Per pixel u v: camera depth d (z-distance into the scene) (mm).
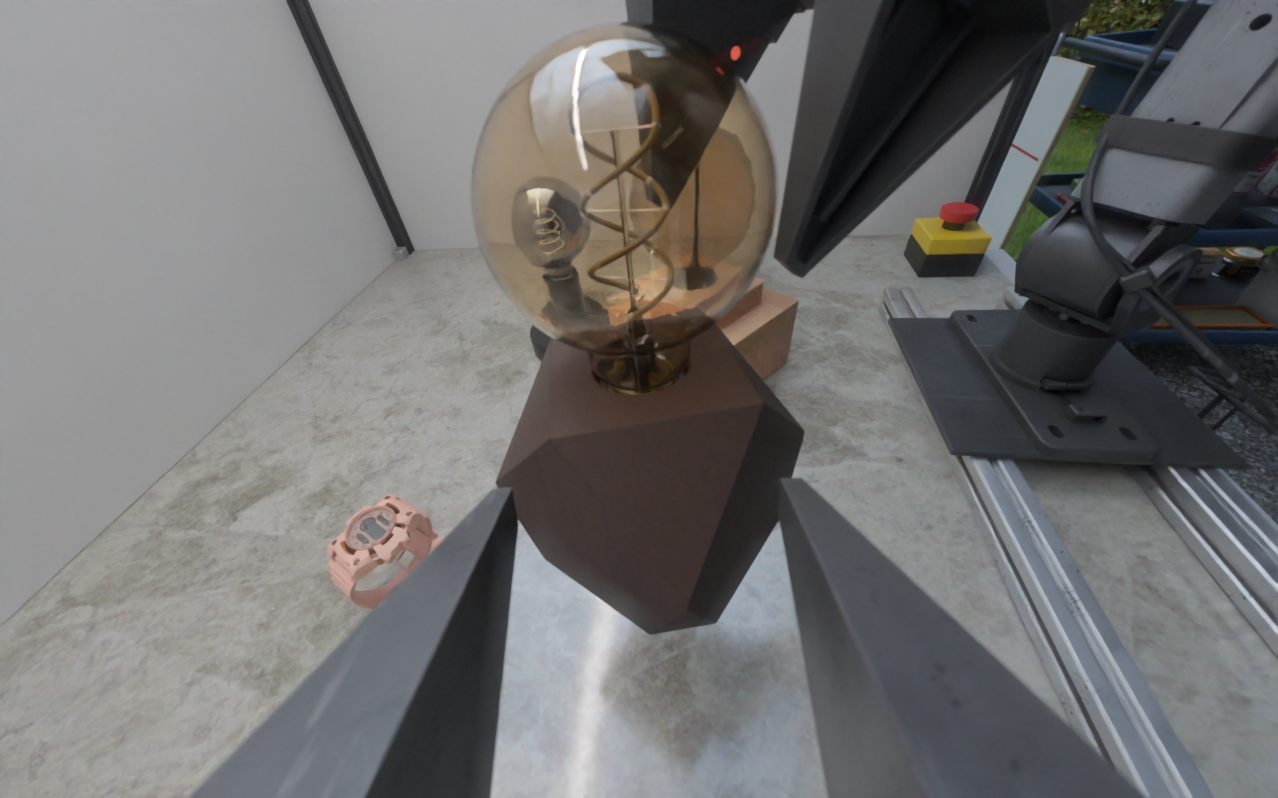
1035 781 52
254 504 445
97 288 430
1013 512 323
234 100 548
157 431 481
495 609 102
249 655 338
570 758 272
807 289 619
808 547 91
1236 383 274
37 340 393
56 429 406
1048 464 383
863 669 68
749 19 168
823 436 431
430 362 589
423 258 834
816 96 108
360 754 62
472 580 91
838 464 406
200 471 487
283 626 351
